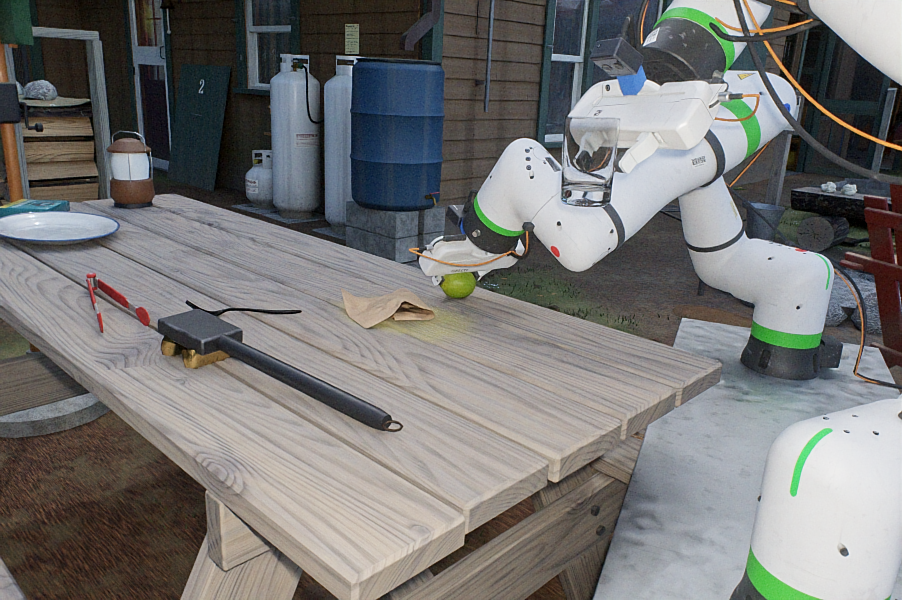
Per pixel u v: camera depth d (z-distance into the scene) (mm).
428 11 4629
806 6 675
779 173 5774
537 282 4229
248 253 1620
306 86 5305
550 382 1009
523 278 4299
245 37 6306
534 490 796
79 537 1791
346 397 869
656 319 3668
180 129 7127
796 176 10119
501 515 1965
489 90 5285
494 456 806
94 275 1302
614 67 816
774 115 1212
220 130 6619
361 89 4295
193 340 984
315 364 1032
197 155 6893
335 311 1260
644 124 802
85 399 2396
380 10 5062
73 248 1591
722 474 1096
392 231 4441
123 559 1720
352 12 5269
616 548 910
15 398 1863
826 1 642
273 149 5486
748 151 1212
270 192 5878
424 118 4315
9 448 2179
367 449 814
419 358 1071
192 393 924
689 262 4886
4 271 1399
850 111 10047
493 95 5325
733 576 868
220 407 890
